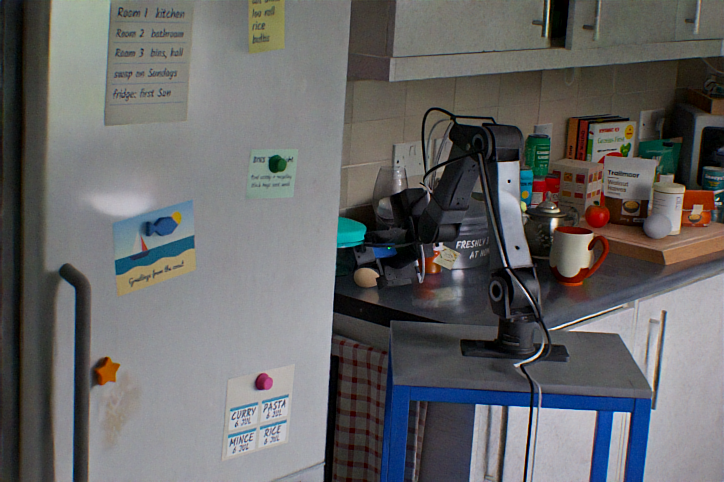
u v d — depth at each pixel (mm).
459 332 2684
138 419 2022
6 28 1781
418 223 2767
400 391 2415
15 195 1854
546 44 3333
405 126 3474
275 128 2130
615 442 3315
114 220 1916
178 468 2105
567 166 3908
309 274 2256
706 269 3477
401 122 3459
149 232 1952
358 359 2904
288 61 2124
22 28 1812
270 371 2225
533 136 3795
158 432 2058
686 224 3725
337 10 2188
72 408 1920
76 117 1832
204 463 2147
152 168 1952
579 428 3164
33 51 1784
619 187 3677
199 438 2128
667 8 3707
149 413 2037
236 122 2063
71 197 1851
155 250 1984
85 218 1876
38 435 1888
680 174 4386
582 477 3220
